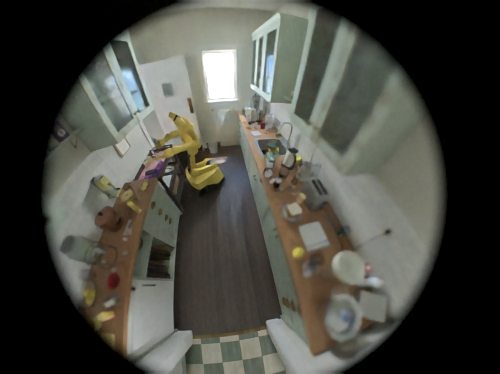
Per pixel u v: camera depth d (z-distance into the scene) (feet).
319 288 2.251
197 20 3.810
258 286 4.614
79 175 2.226
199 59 5.389
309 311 1.987
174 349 2.226
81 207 2.238
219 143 10.262
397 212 1.666
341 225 3.165
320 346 1.550
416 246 1.294
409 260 1.382
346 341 1.550
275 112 6.524
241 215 6.639
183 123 3.975
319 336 1.670
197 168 6.973
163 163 5.233
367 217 2.342
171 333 3.033
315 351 1.504
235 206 6.972
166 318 3.112
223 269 5.007
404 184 1.525
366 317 1.621
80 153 2.248
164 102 6.535
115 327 1.527
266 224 4.889
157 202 4.262
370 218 2.265
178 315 3.775
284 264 3.293
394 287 1.567
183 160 9.452
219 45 4.975
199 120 8.523
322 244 2.842
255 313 3.985
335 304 1.724
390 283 1.667
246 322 3.781
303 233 3.033
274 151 5.846
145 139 5.519
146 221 3.496
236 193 7.525
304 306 2.056
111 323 1.553
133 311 2.056
